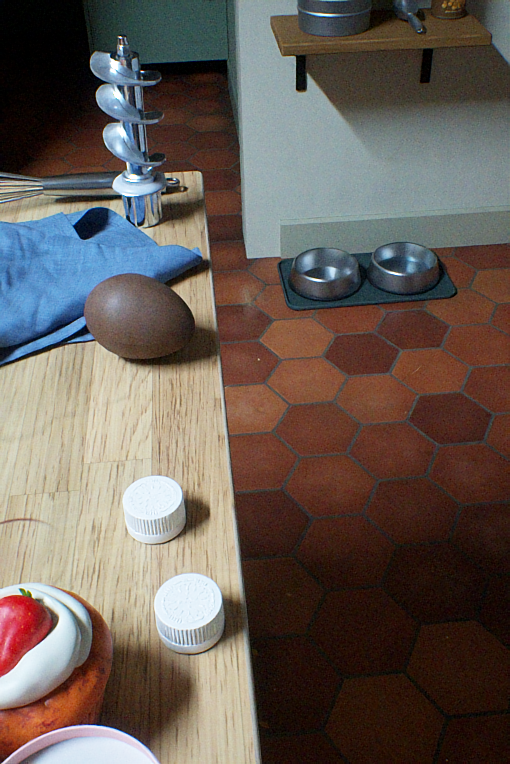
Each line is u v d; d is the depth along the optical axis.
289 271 2.163
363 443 1.650
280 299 2.066
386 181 2.125
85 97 3.217
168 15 3.139
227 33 3.201
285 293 2.065
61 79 3.387
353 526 1.481
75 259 0.674
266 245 2.208
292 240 2.193
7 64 3.552
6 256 0.665
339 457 1.620
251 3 1.825
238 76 2.009
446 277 2.116
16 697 0.318
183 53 3.231
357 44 1.686
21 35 3.882
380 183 2.127
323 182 2.110
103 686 0.342
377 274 2.076
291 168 2.078
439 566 1.407
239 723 0.374
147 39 3.186
